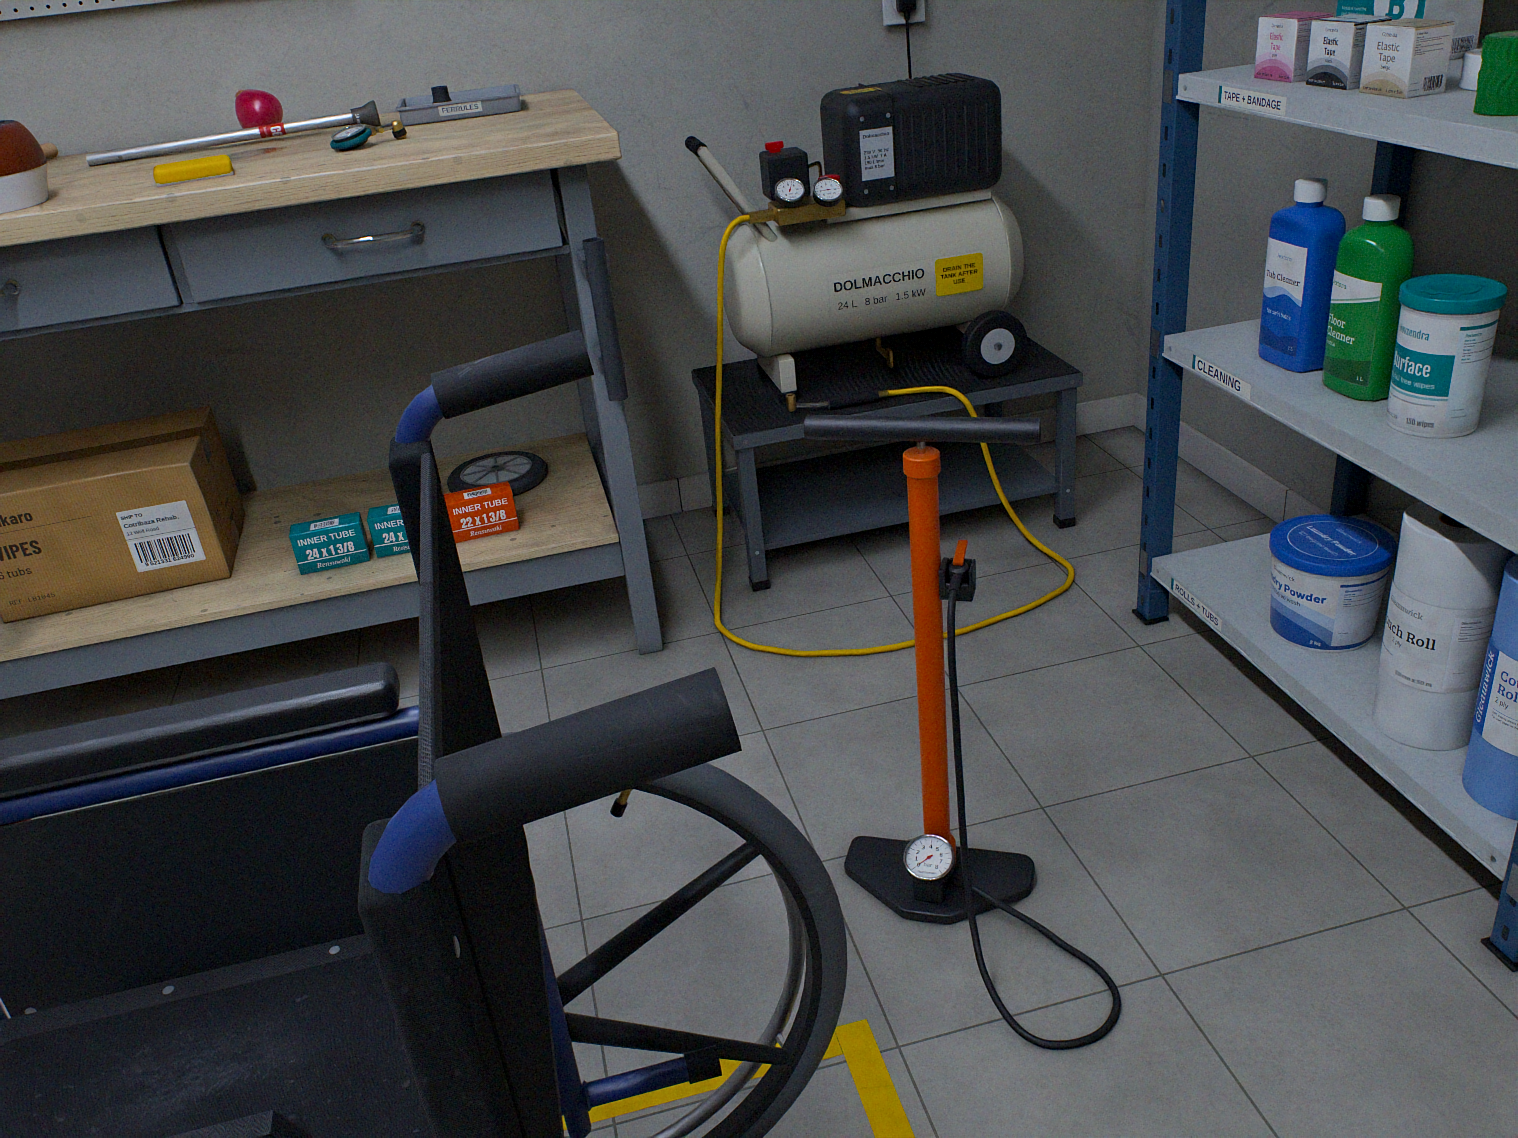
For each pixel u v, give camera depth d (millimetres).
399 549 2132
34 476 2019
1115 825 1720
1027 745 1897
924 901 1604
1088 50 2534
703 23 2338
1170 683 2004
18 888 891
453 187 1816
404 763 922
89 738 855
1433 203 1892
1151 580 2130
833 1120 1348
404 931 431
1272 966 1476
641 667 2203
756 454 2752
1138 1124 1308
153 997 915
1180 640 2112
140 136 2199
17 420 2356
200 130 2217
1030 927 1568
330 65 2221
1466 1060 1338
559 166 1786
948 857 1584
